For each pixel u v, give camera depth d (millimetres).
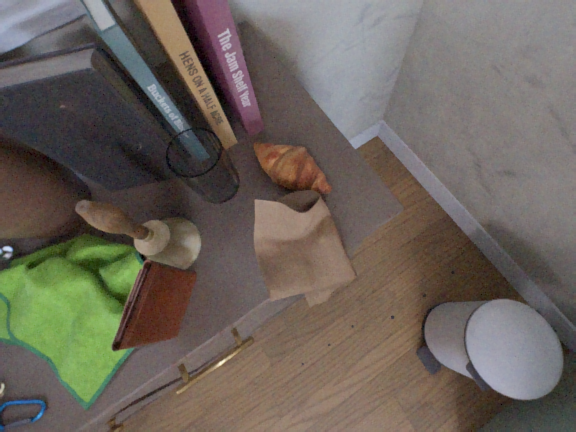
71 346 343
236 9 525
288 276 344
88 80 248
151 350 352
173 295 326
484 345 760
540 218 875
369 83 1000
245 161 431
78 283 349
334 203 401
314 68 775
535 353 738
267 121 452
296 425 1044
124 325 260
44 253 388
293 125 447
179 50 275
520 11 624
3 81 245
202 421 1064
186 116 464
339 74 860
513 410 988
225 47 296
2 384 345
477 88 816
